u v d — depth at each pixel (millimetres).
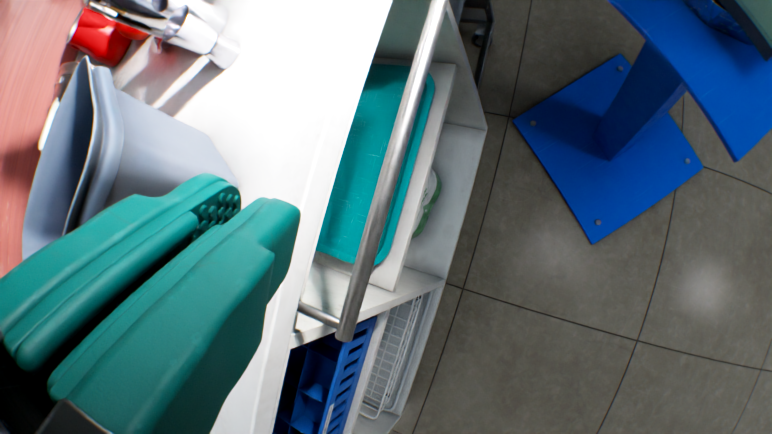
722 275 747
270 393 258
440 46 579
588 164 945
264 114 267
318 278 575
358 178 671
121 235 50
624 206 892
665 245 840
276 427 693
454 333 1061
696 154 816
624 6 296
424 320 1002
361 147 676
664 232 845
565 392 904
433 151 634
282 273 89
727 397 665
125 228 52
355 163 677
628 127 688
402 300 633
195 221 66
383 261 643
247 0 302
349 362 566
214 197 76
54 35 352
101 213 53
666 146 850
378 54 683
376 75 675
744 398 626
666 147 849
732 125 242
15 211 369
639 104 584
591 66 971
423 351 1007
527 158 1032
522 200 1026
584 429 860
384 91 670
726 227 755
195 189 73
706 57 255
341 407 589
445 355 1063
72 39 332
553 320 950
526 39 1063
